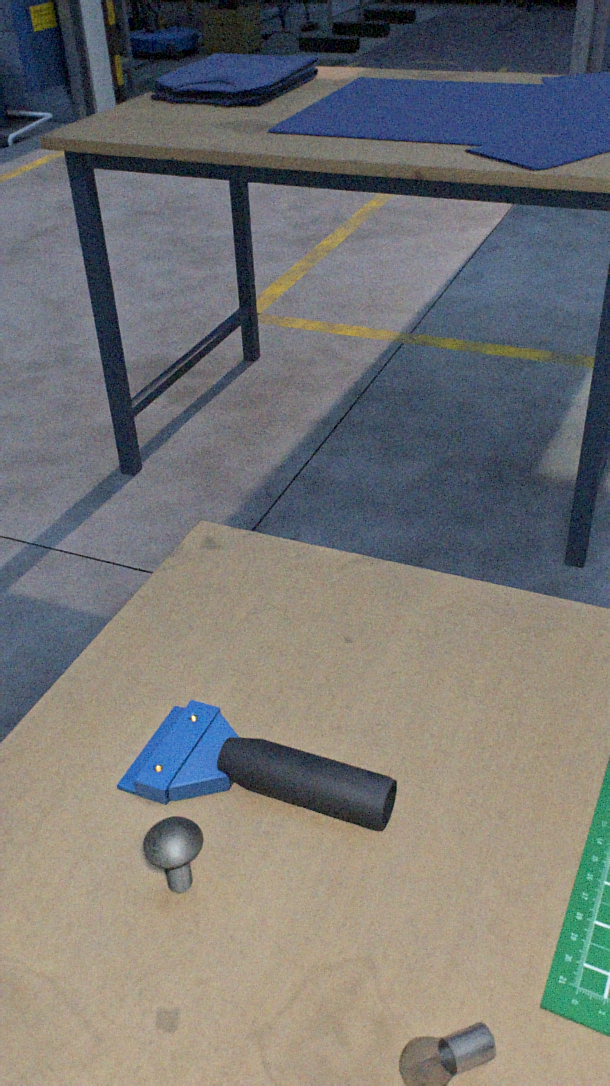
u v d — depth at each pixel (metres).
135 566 2.116
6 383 2.878
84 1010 0.478
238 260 2.771
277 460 2.462
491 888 0.524
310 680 0.659
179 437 2.577
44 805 0.581
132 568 2.116
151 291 3.441
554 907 0.514
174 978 0.489
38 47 5.153
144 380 2.863
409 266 3.549
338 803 0.546
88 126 2.014
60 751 0.615
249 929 0.510
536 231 3.803
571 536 2.019
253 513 2.269
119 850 0.553
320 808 0.553
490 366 2.854
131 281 3.527
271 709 0.638
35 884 0.537
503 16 8.169
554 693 0.641
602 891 0.518
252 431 2.589
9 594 2.052
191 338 3.098
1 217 4.197
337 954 0.496
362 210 4.106
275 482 2.376
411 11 8.009
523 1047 0.456
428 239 3.779
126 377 2.298
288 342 3.047
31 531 2.241
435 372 2.836
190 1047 0.462
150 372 2.906
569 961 0.487
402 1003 0.475
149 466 2.460
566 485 2.317
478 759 0.597
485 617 0.706
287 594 0.736
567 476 2.349
